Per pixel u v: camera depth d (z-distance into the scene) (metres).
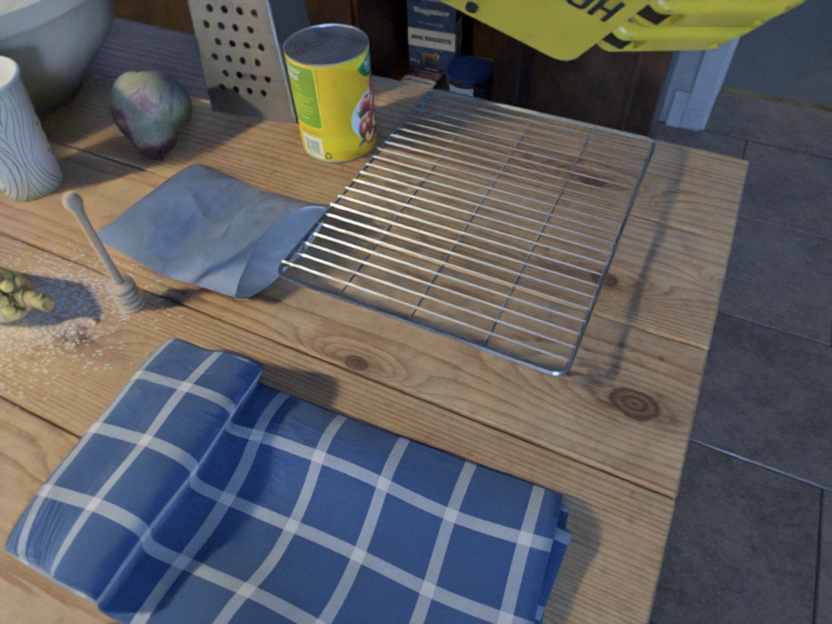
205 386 0.387
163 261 0.510
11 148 0.525
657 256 0.501
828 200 1.795
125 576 0.334
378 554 0.346
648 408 0.410
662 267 0.493
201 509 0.365
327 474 0.373
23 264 0.516
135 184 0.582
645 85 1.553
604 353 0.440
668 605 1.104
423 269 0.470
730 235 0.514
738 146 1.974
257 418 0.399
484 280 0.489
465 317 0.465
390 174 0.580
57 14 0.554
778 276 1.608
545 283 0.485
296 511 0.363
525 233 0.523
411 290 0.456
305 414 0.399
